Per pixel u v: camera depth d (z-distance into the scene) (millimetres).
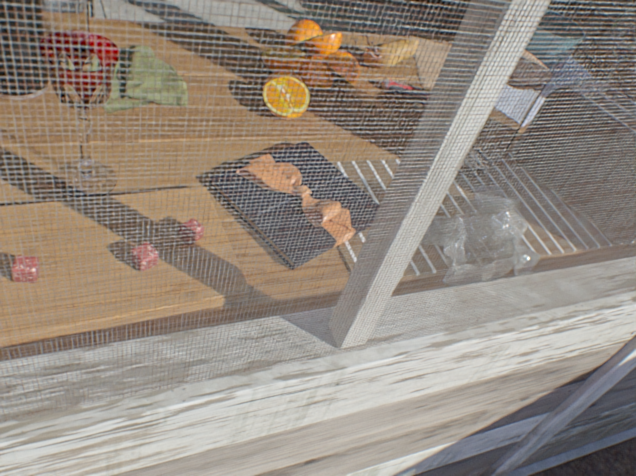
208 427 699
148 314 690
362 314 648
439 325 736
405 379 818
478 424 1140
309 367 669
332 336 707
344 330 652
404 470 1201
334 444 916
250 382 637
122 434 598
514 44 424
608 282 843
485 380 952
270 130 1019
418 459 1176
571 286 885
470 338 762
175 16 2902
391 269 592
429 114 442
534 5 403
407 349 723
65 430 553
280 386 649
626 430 1855
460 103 450
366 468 1084
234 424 720
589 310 859
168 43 1122
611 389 1336
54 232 727
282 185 888
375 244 588
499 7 390
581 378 1165
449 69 455
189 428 682
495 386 996
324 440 885
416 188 513
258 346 609
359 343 701
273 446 825
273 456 856
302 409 763
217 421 696
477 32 400
